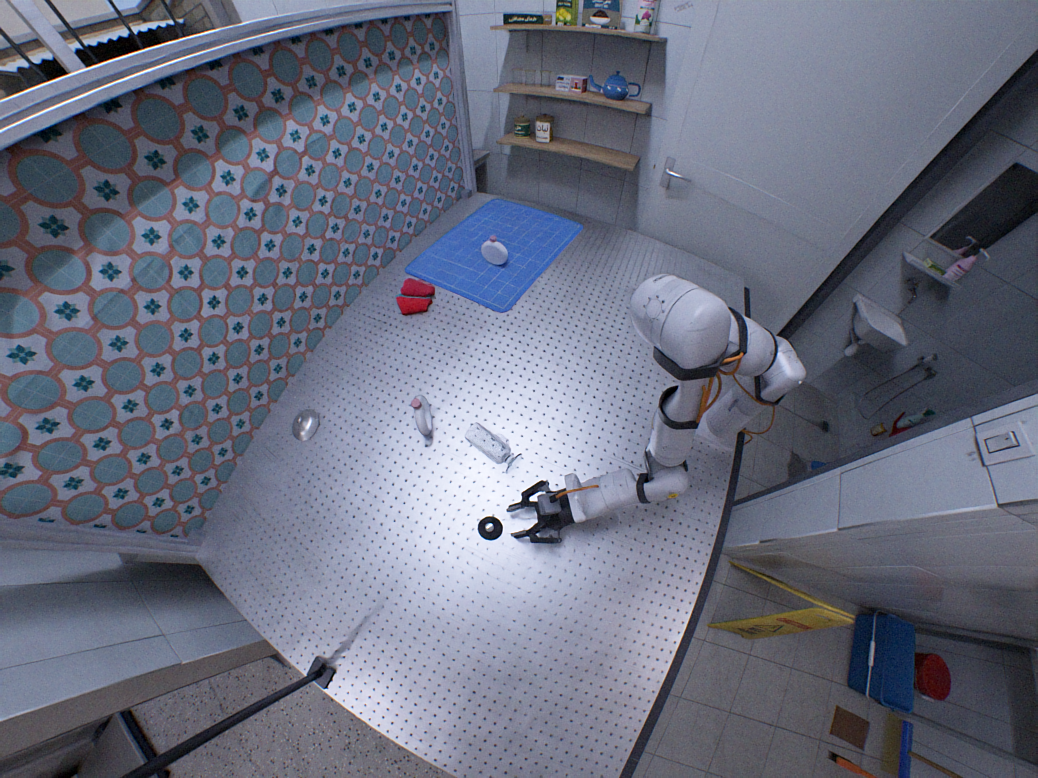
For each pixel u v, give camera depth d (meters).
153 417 0.485
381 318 0.999
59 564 0.431
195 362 0.558
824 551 0.781
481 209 1.281
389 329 0.976
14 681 0.221
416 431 0.819
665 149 1.090
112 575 0.534
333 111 0.589
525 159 1.613
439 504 0.733
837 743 0.785
